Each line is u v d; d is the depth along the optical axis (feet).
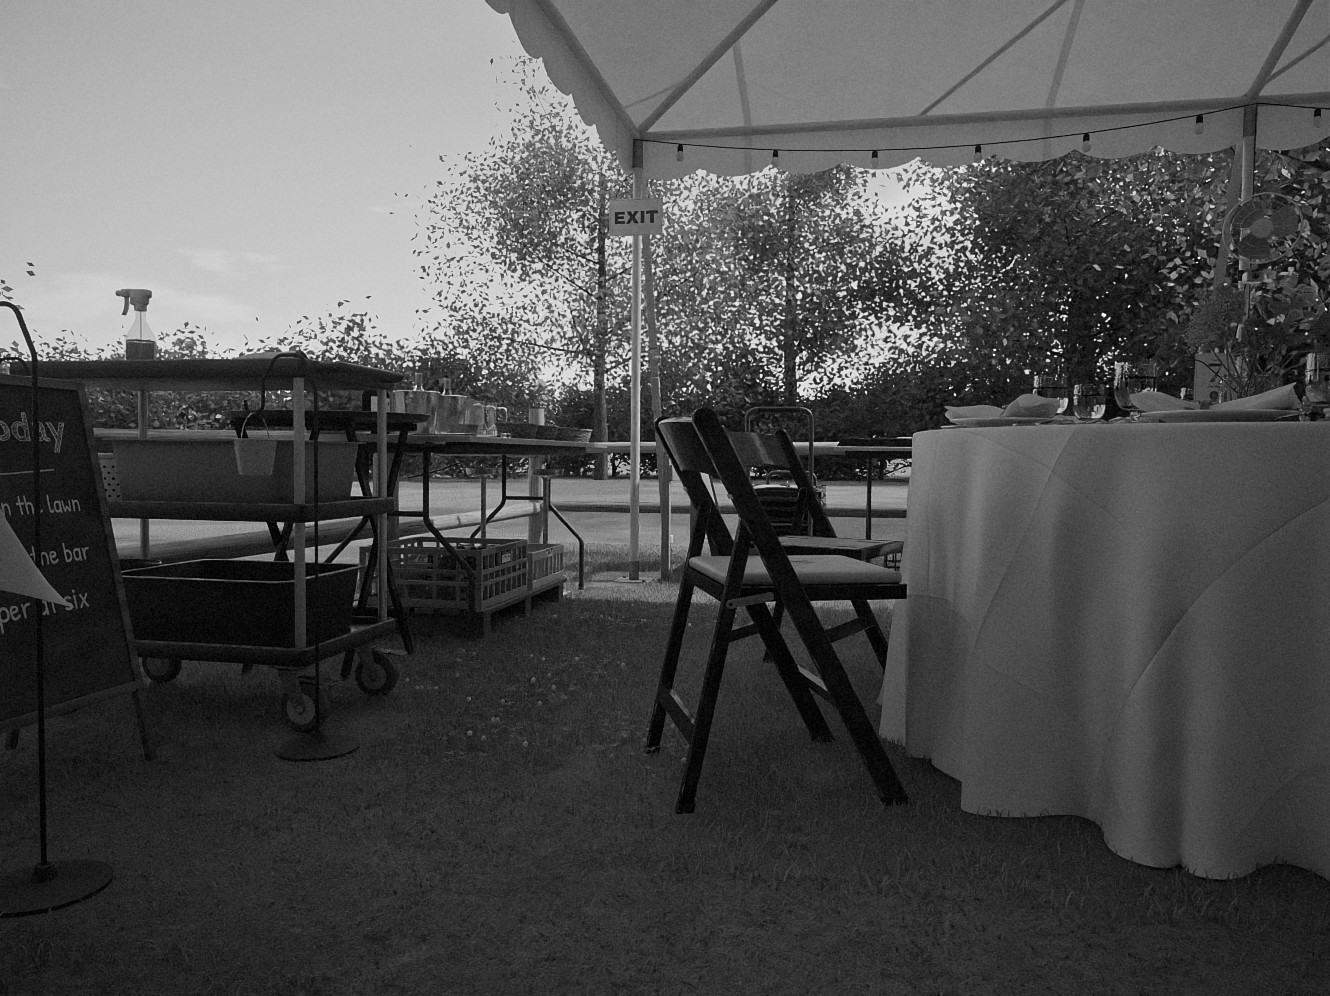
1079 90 15.365
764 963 4.286
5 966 4.197
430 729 7.877
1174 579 5.300
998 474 6.162
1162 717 5.326
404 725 7.985
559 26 12.561
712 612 13.843
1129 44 14.359
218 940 4.439
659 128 17.057
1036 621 5.980
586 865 5.293
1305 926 4.680
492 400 86.320
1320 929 4.651
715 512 7.381
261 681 9.343
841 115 16.364
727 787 6.566
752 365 102.839
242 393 79.289
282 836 5.650
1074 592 5.824
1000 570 6.056
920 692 7.165
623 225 17.136
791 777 6.785
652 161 17.200
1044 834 5.797
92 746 7.332
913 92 15.690
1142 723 5.409
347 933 4.516
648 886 5.042
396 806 6.149
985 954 4.384
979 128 16.076
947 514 6.821
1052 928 4.627
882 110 16.165
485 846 5.536
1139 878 5.199
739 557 6.067
